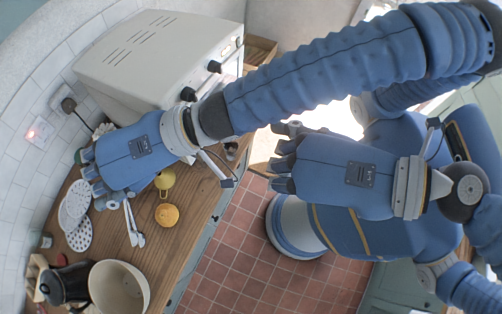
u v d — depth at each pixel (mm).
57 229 413
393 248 427
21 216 288
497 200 96
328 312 1165
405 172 189
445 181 151
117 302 346
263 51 1394
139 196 524
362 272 1321
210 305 1109
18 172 269
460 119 234
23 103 237
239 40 450
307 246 1035
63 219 428
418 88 256
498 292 108
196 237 506
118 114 462
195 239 503
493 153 174
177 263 467
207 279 1188
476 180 121
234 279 1215
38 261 305
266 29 1334
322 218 753
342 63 157
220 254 1276
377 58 141
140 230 485
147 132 276
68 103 372
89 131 551
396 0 4954
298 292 1222
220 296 1149
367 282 1286
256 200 1471
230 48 441
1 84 143
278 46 1444
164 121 269
